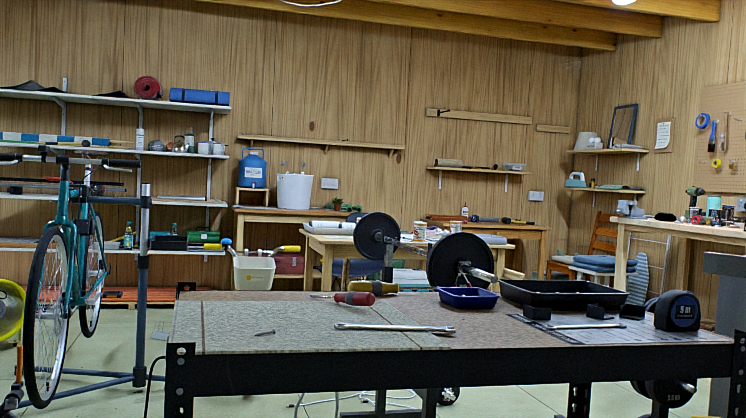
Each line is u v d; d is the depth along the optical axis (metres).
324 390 0.861
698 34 4.862
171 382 0.807
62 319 2.576
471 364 0.916
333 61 5.711
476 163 6.134
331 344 0.882
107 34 5.213
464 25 5.426
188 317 0.997
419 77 5.929
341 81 5.741
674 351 1.006
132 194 5.343
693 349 1.015
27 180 4.772
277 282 5.709
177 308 1.056
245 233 5.607
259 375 0.837
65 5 5.119
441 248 2.061
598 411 3.184
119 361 3.577
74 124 5.193
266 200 5.376
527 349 0.938
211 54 5.435
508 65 6.155
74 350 3.740
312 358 0.854
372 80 5.815
